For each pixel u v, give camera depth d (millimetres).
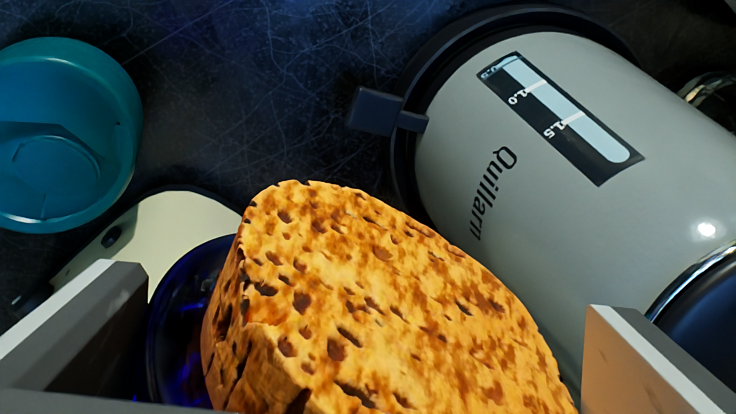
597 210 262
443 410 88
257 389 86
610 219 256
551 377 108
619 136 285
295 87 414
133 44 393
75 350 80
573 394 489
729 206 238
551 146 300
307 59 410
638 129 287
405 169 419
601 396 98
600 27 408
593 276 250
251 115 414
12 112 331
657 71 446
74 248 419
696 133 283
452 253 131
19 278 418
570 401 105
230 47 402
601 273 247
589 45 375
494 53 379
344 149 428
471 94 364
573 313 255
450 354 100
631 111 300
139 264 109
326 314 94
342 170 432
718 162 261
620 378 91
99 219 416
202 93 406
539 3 412
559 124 307
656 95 318
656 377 81
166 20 392
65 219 347
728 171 255
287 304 92
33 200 346
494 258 310
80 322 85
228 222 393
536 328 119
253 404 87
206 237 364
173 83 402
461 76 381
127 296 99
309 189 125
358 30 410
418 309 107
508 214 301
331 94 418
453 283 120
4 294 420
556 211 277
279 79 411
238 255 99
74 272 383
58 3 381
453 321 108
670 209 244
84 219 348
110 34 390
